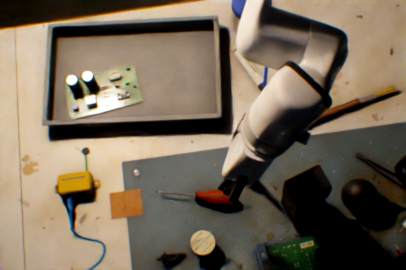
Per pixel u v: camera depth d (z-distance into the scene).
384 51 1.339
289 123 0.845
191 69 1.342
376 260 1.207
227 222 1.243
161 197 1.264
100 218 1.259
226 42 1.362
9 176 1.294
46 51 1.331
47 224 1.260
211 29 1.368
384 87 1.315
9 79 1.360
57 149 1.307
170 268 1.221
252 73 1.320
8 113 1.336
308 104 0.827
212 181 1.269
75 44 1.373
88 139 1.310
